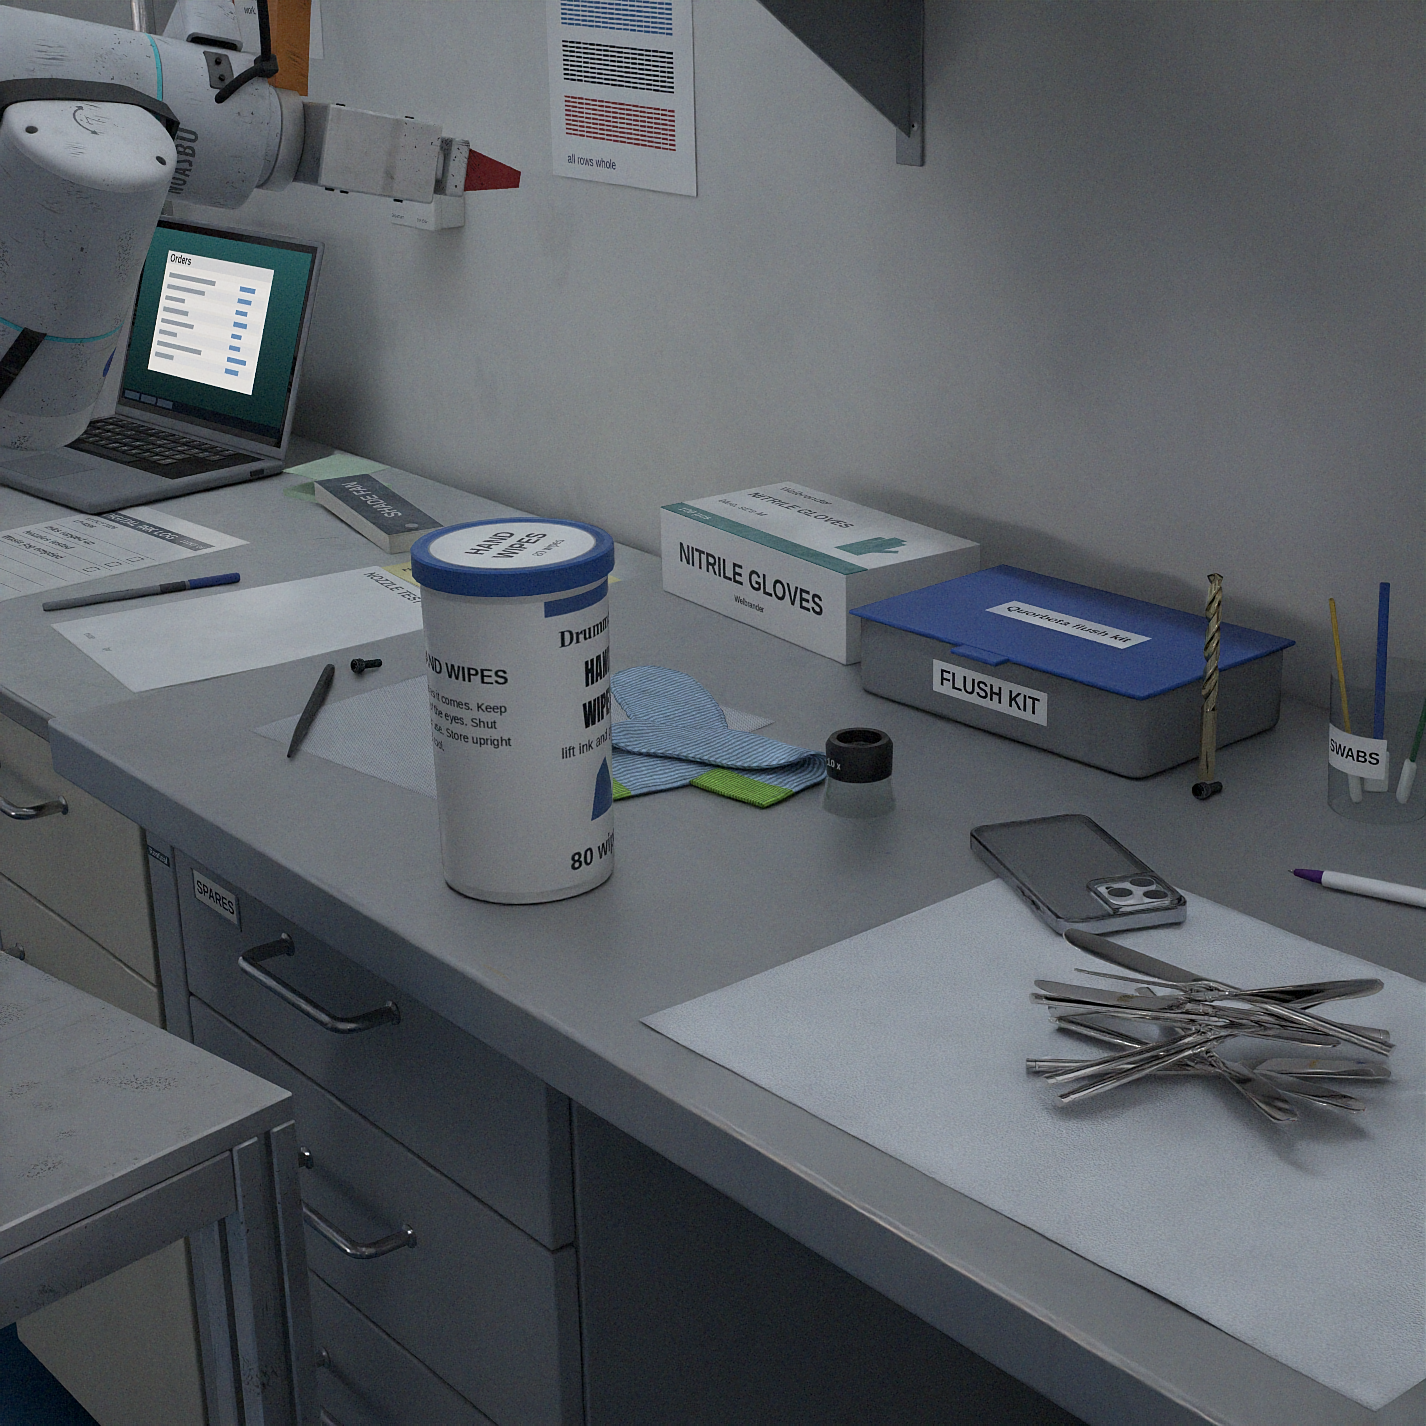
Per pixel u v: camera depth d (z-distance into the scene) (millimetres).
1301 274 1617
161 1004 1874
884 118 1893
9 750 1997
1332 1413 930
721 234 2081
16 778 1999
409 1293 1570
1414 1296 1000
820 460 2046
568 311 2283
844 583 1749
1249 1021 1173
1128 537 1792
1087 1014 1209
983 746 1608
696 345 2143
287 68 1563
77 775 1680
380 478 2520
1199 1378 953
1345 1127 1131
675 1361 1494
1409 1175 1088
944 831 1474
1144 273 1723
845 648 1765
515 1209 1433
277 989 1527
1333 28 1554
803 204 1990
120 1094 1292
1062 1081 1144
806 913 1368
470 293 2407
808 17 1782
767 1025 1241
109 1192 1213
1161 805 1505
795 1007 1258
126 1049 1340
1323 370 1620
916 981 1284
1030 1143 1124
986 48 1793
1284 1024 1166
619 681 1734
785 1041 1224
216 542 2303
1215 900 1372
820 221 1978
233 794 1559
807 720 1663
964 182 1841
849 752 1486
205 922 1691
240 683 1763
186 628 2052
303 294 2524
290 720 1685
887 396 1963
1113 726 1543
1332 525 1643
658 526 2248
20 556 2274
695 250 2114
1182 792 1524
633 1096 1206
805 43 1787
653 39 2091
